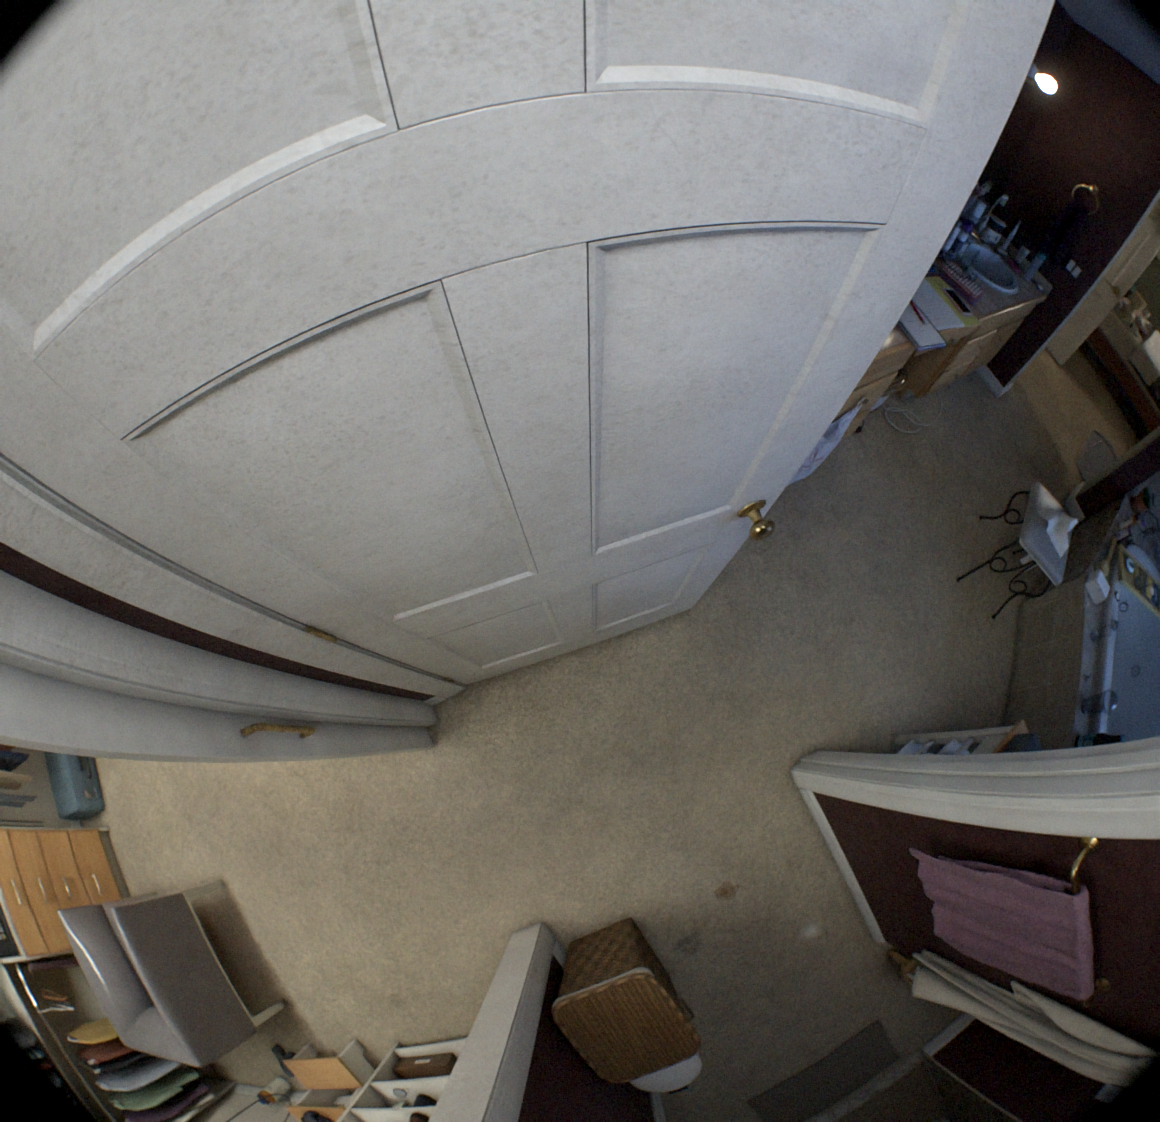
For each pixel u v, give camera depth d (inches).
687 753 64.10
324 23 3.74
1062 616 56.05
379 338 11.59
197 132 4.25
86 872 37.84
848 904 53.75
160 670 17.67
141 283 6.16
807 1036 44.00
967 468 81.25
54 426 7.09
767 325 16.46
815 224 11.97
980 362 81.28
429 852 58.37
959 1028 36.38
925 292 55.23
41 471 7.72
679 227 11.24
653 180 9.58
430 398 14.60
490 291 11.48
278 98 4.66
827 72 6.90
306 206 7.11
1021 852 20.16
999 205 59.88
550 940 51.39
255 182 5.99
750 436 24.93
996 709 63.58
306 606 24.64
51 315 4.96
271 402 11.60
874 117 8.03
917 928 37.40
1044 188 46.41
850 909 53.36
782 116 8.11
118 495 10.80
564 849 59.15
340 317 10.47
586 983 38.87
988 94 6.34
